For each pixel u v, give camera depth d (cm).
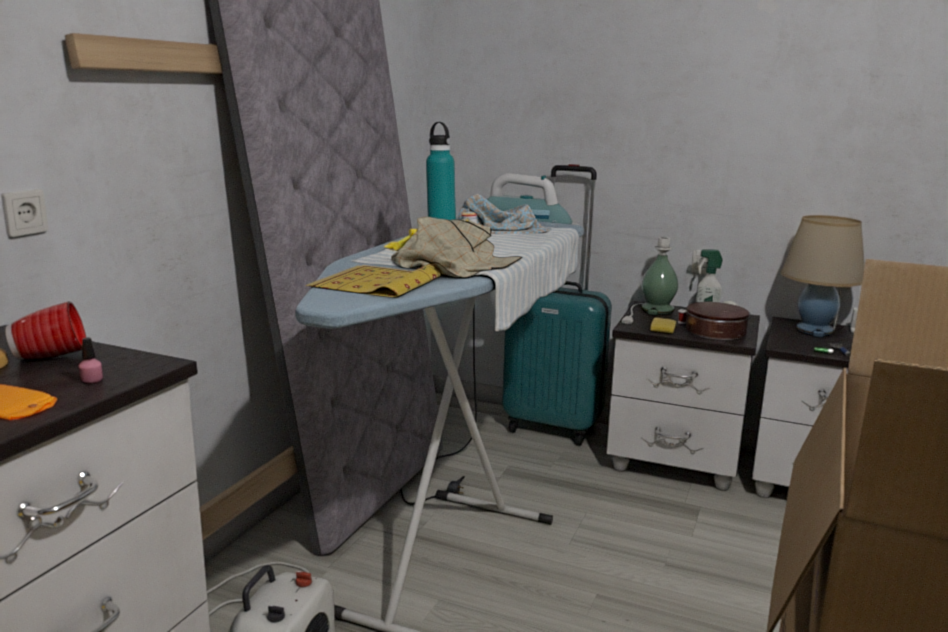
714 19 255.1
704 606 197.5
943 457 57.7
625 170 278.5
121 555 121.5
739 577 209.9
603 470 267.5
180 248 187.9
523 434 293.9
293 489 244.5
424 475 193.9
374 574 207.0
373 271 159.1
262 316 220.7
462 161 301.9
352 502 219.3
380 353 235.1
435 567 210.7
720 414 244.5
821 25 243.7
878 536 62.0
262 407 226.2
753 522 237.2
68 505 105.6
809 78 248.7
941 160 240.4
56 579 110.8
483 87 291.2
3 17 140.2
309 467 207.6
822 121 250.3
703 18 256.3
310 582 162.1
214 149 194.2
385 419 237.8
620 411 256.2
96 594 117.9
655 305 268.3
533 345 279.9
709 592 203.2
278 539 221.8
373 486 229.6
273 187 191.6
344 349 217.6
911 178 244.7
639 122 272.5
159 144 177.6
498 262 165.7
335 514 212.1
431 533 226.8
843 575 64.0
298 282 199.0
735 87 257.8
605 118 276.7
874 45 239.6
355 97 227.0
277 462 201.9
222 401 209.5
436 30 292.7
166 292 185.5
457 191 305.9
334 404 214.6
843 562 63.7
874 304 93.4
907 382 56.7
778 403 237.8
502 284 159.4
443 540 223.5
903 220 248.5
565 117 282.1
